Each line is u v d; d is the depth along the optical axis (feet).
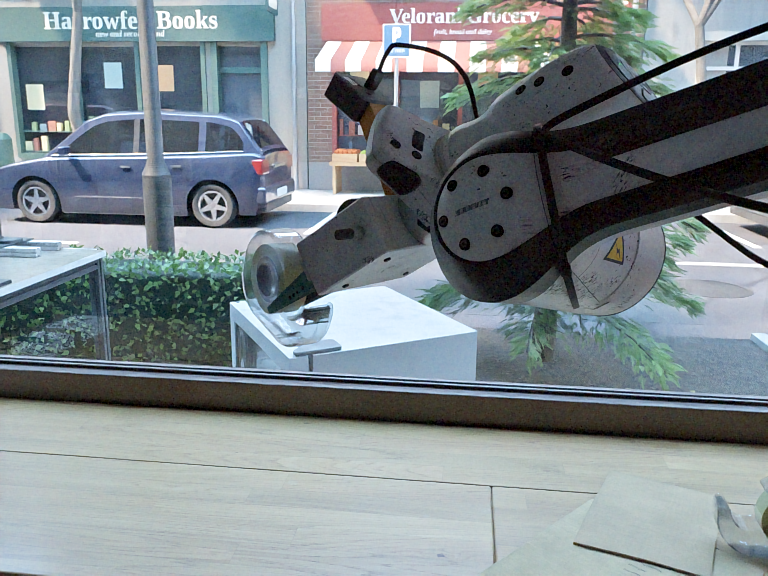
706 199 1.098
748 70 1.082
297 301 2.261
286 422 3.816
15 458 3.388
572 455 3.475
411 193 1.722
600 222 1.174
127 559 2.628
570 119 1.507
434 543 2.746
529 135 1.283
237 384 3.917
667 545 2.676
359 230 1.769
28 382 4.082
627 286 1.481
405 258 1.938
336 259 1.851
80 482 3.173
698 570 2.530
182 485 3.157
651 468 3.353
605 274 1.393
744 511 2.993
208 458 3.407
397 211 1.863
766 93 1.051
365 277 1.948
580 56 1.515
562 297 1.389
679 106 1.121
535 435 3.690
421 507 2.998
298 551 2.687
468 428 3.765
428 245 1.891
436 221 1.347
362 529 2.834
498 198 1.251
